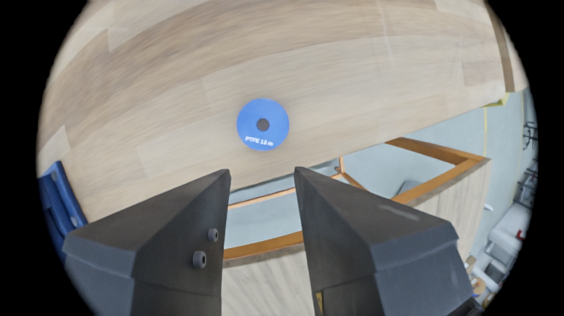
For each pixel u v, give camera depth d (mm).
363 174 1214
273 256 182
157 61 146
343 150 192
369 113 185
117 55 135
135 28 131
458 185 191
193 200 53
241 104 168
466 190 198
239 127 160
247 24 149
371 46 167
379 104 184
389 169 1234
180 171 176
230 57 156
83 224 162
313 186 69
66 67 118
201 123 168
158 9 130
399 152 1212
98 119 148
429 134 1213
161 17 134
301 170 102
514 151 1547
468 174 195
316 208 64
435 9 160
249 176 186
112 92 144
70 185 157
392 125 192
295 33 157
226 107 167
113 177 166
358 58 169
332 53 166
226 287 182
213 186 76
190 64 152
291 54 162
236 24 148
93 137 151
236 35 151
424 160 1263
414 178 1290
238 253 200
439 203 192
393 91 182
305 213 84
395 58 173
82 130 146
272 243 206
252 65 160
